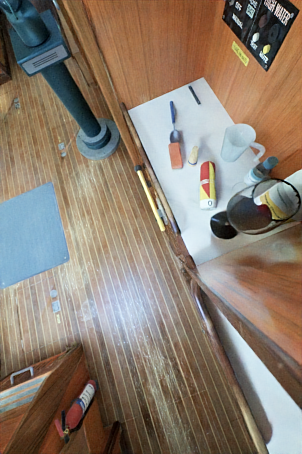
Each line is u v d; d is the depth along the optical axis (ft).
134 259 4.316
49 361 3.758
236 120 1.617
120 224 4.598
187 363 3.623
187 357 3.650
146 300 4.040
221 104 1.744
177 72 1.694
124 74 1.523
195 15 1.324
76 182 5.115
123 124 2.047
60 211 4.943
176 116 1.782
